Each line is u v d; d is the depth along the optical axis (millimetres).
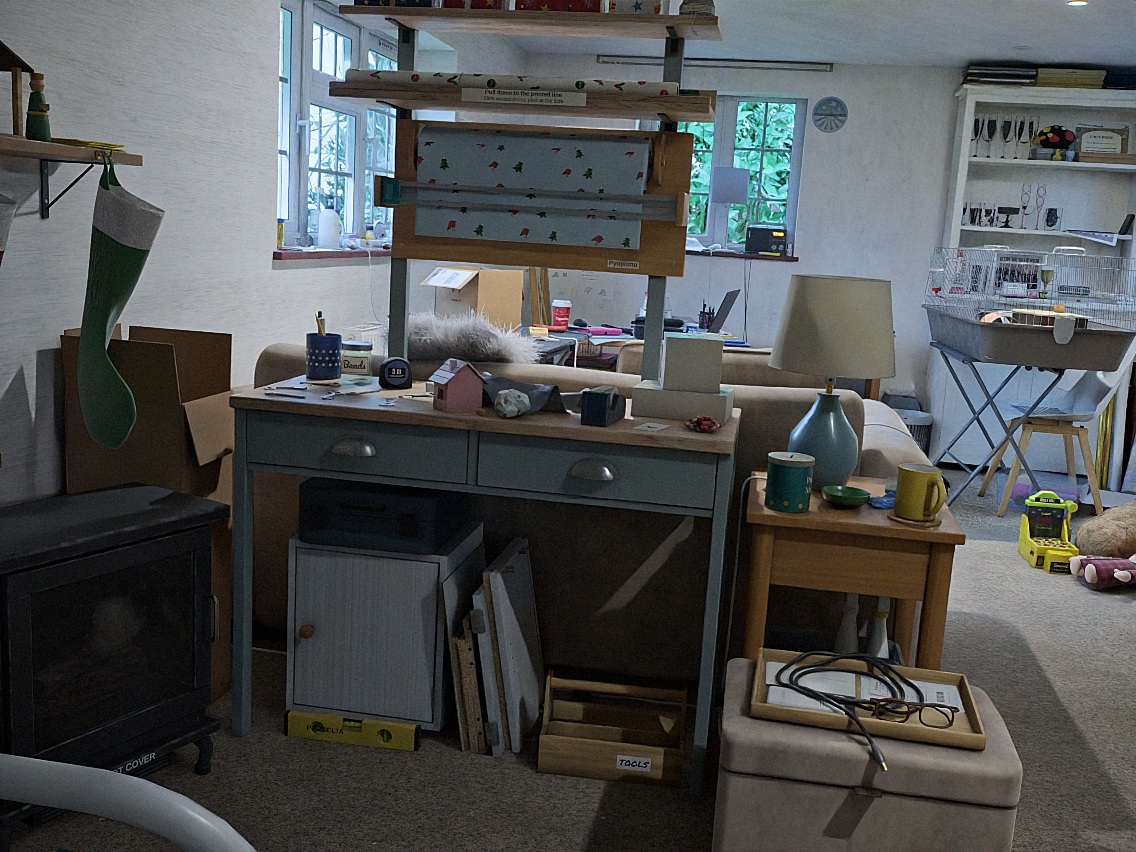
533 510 2690
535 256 2515
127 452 2362
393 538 2384
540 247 2510
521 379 2643
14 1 2156
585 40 5789
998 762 1697
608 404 2174
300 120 3903
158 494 2209
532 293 5835
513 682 2429
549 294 6197
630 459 2166
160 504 2137
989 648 3262
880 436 2772
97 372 2188
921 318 6161
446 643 2447
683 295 6372
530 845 2071
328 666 2483
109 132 2497
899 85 5985
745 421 2556
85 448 2378
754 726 1767
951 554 2074
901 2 4441
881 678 1940
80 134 2395
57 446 2415
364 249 4109
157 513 2073
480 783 2289
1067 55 5362
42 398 2350
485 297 3843
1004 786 1679
